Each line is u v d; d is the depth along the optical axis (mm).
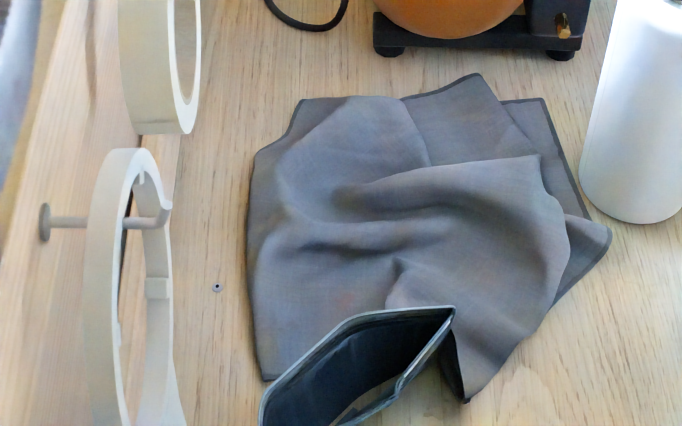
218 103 930
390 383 762
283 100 933
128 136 778
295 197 845
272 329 775
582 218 820
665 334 789
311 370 696
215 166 886
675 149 787
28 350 439
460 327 774
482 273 816
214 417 743
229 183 875
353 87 944
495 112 905
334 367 716
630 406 751
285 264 810
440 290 779
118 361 447
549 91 945
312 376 700
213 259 828
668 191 824
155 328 570
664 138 779
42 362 541
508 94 942
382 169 877
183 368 768
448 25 898
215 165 887
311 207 853
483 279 813
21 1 253
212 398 753
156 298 566
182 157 892
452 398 755
